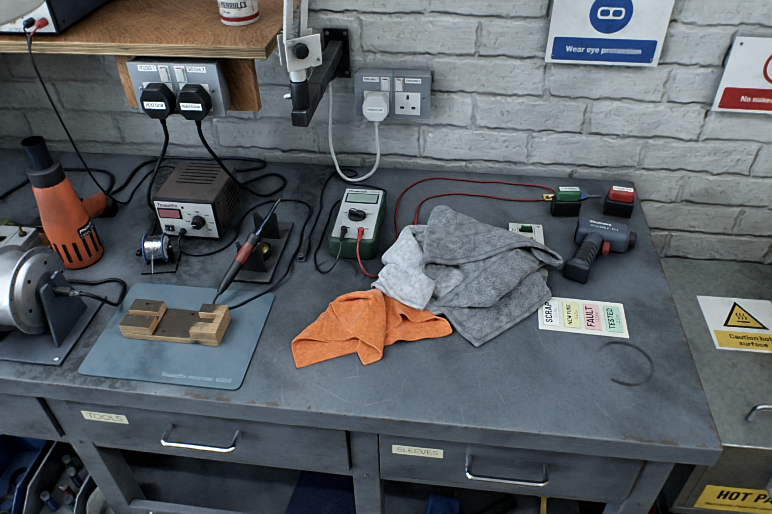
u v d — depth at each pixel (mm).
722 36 1050
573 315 952
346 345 911
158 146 1355
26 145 945
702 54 1074
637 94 1138
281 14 1001
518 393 840
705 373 1034
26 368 888
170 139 1339
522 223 1143
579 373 865
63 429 1005
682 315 1142
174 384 862
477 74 1156
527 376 863
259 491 1438
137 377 869
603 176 1259
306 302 988
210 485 1451
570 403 826
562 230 1124
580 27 1059
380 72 1152
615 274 1027
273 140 1308
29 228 1070
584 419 805
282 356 900
